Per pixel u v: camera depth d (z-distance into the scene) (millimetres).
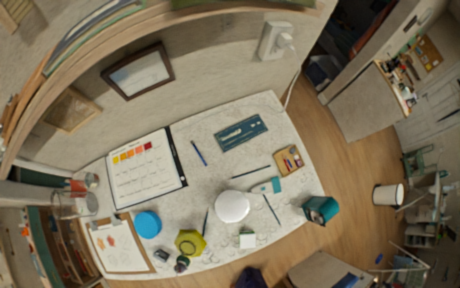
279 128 523
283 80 583
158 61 252
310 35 340
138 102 344
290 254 977
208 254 378
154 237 380
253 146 497
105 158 441
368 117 954
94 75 189
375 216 1060
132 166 442
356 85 969
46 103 72
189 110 513
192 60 307
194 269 354
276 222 421
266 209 435
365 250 914
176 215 413
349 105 1150
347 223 1058
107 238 343
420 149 899
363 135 1076
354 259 892
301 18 266
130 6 75
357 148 1331
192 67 329
